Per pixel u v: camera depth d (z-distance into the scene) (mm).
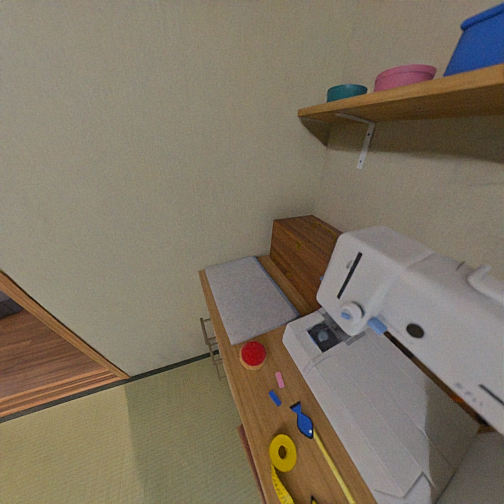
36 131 256
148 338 707
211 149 404
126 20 227
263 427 242
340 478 187
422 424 181
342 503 172
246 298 472
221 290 494
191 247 543
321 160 543
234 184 482
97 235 403
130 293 543
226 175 458
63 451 562
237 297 474
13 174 272
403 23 263
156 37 252
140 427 656
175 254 533
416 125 294
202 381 843
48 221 338
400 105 226
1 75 206
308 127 460
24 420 624
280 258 566
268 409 263
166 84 296
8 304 1051
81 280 447
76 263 416
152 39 252
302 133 465
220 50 295
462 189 256
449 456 155
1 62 199
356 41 345
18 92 222
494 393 96
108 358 681
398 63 290
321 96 420
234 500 496
